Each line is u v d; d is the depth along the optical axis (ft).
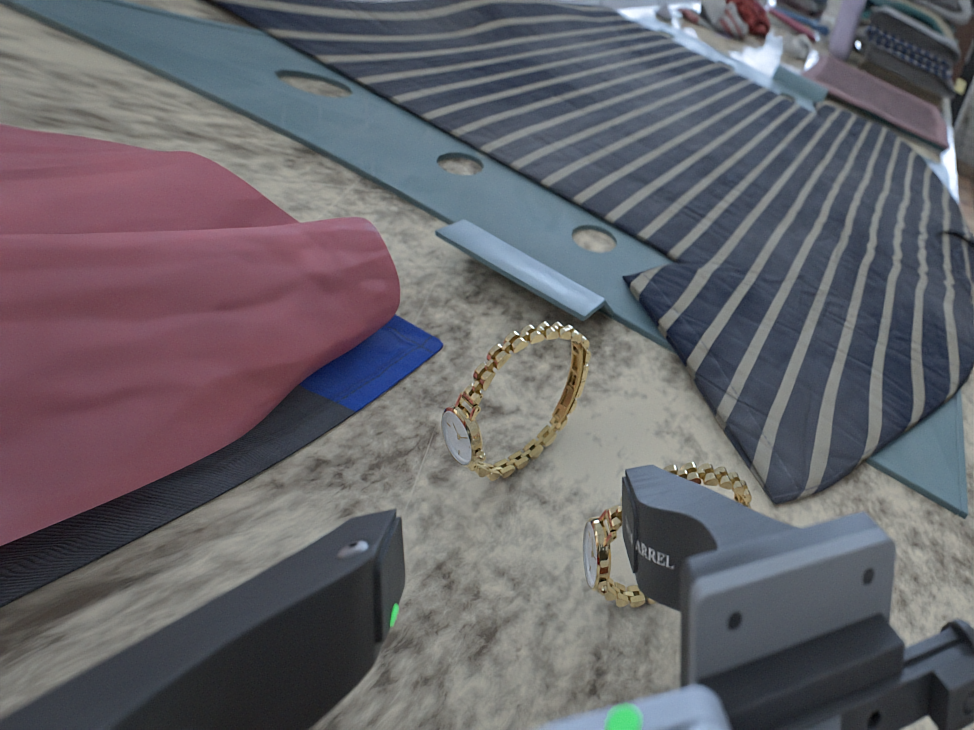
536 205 1.254
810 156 2.188
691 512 0.434
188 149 1.028
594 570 0.598
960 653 0.348
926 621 0.823
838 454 0.986
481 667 0.582
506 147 1.371
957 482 1.065
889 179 2.339
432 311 0.925
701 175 1.665
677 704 0.234
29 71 1.060
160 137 1.030
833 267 1.525
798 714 0.298
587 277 1.125
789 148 2.167
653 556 0.449
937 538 0.956
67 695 0.314
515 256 1.006
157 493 0.636
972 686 0.330
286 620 0.333
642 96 1.994
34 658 0.561
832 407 1.057
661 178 1.549
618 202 1.366
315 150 1.131
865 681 0.318
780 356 1.121
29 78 1.048
